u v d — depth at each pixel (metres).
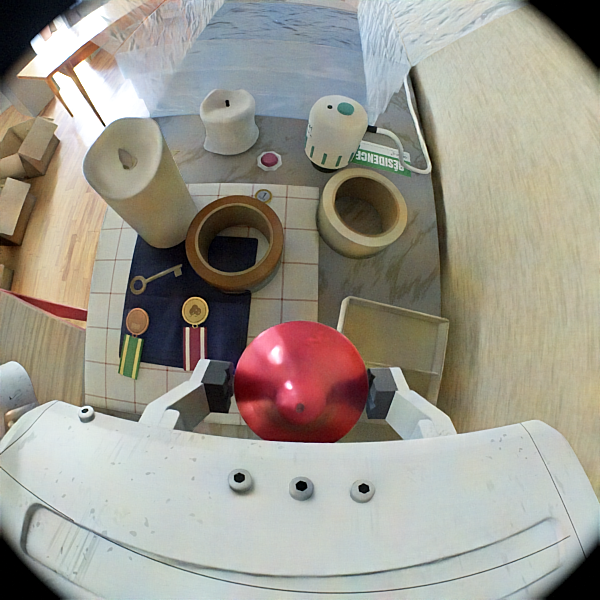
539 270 0.196
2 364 0.347
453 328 0.339
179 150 0.334
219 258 0.318
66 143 1.197
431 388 0.278
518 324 0.222
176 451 0.064
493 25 0.176
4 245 1.050
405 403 0.099
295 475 0.062
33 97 1.038
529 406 0.190
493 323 0.260
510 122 0.209
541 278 0.194
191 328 0.301
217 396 0.106
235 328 0.309
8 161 0.875
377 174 0.304
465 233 0.320
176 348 0.298
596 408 0.118
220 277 0.265
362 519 0.051
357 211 0.347
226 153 0.331
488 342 0.266
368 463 0.065
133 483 0.052
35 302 0.511
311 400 0.090
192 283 0.310
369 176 0.302
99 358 0.285
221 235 0.323
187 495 0.053
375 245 0.289
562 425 0.147
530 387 0.194
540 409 0.176
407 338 0.288
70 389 0.368
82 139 1.212
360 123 0.254
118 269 0.303
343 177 0.297
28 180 1.133
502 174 0.240
